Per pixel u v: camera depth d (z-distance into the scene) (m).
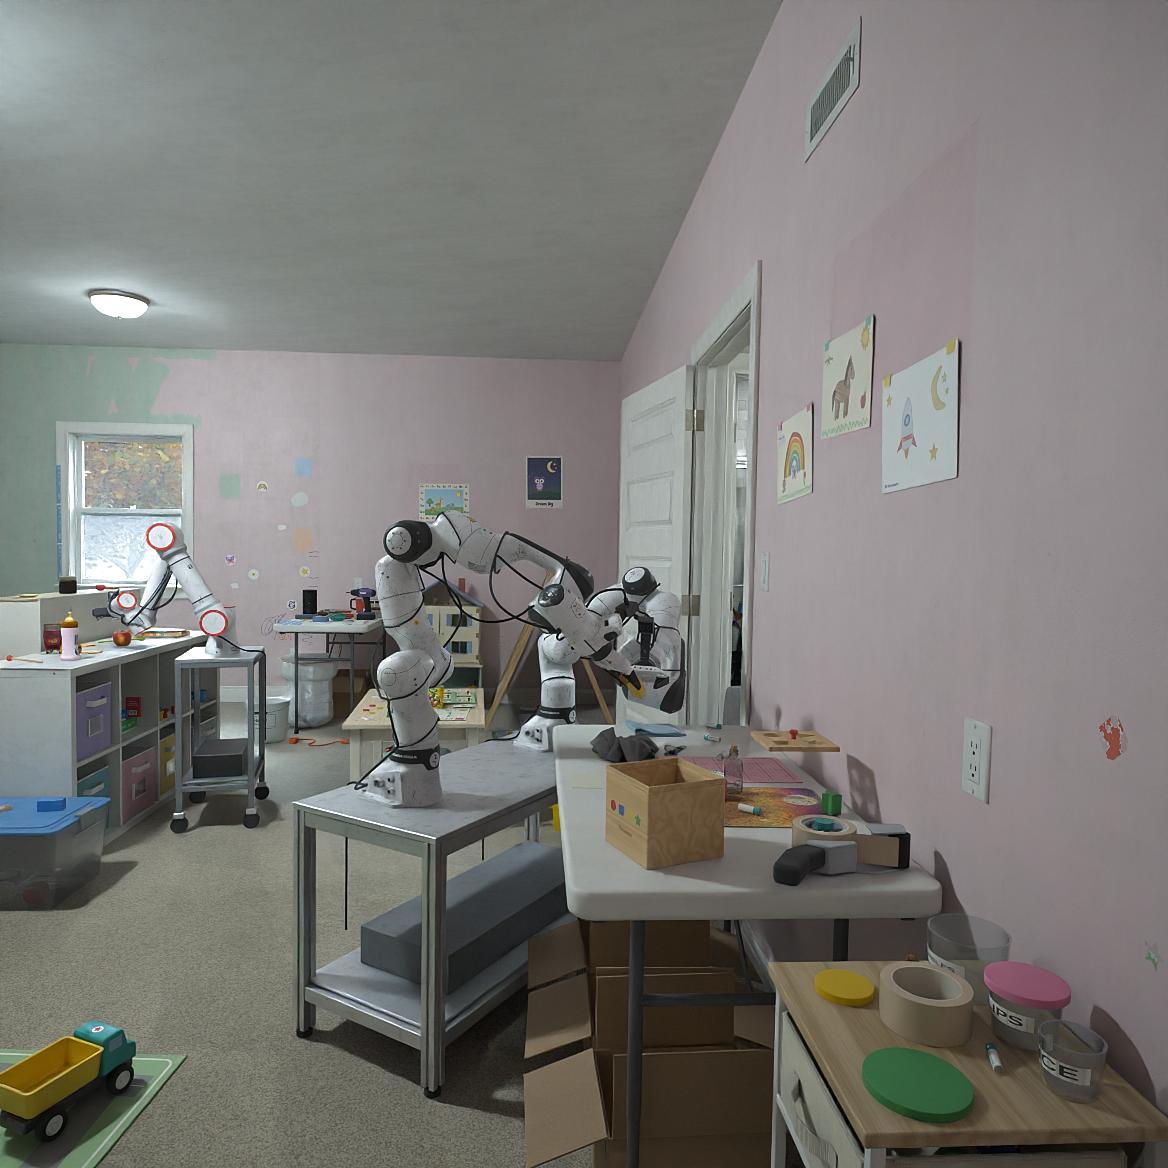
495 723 5.885
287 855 3.309
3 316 5.575
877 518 1.590
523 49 2.504
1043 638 1.066
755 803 1.665
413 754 2.045
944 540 1.328
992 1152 0.966
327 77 2.671
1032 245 1.102
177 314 5.456
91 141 3.123
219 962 2.452
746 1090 1.435
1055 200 1.054
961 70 1.295
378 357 6.484
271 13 2.355
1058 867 1.029
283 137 3.068
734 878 1.286
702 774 1.423
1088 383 0.986
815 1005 1.018
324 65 2.605
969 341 1.260
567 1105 1.532
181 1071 1.942
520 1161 1.674
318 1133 1.745
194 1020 2.151
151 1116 1.788
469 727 3.521
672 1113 1.425
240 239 4.099
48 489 6.394
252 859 3.261
